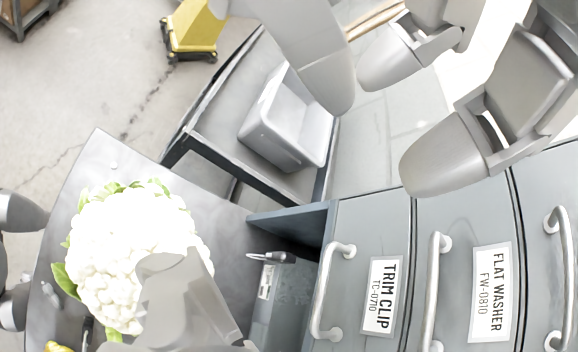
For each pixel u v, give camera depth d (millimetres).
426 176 70
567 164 91
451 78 560
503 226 123
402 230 190
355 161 717
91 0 828
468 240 141
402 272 171
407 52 83
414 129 598
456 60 567
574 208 77
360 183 660
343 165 749
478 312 107
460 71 541
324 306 207
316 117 678
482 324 100
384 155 641
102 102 922
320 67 53
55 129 714
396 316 153
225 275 354
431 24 69
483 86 56
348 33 1199
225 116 530
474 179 63
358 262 207
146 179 302
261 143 531
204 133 483
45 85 662
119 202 189
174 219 235
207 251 284
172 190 328
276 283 361
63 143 745
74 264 145
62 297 168
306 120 712
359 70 103
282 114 664
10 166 501
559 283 69
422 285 152
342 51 51
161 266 72
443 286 139
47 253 170
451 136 62
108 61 953
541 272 84
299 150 504
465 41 73
